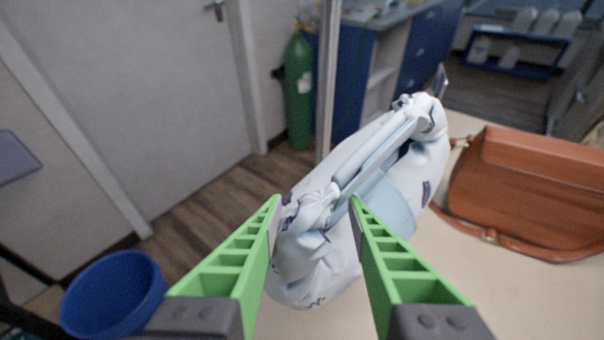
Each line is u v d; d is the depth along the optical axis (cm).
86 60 100.6
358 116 180.3
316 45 170.9
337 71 171.5
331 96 41.8
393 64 199.5
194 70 136.7
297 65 157.2
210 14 130.7
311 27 141.8
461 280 47.8
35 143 93.3
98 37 100.4
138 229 140.8
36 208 101.7
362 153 14.8
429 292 9.1
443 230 55.9
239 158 193.6
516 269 49.1
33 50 88.5
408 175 20.9
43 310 110.4
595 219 44.4
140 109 123.8
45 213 104.8
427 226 56.7
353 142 23.6
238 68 156.7
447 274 48.7
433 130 18.3
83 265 126.2
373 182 19.5
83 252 123.7
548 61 295.6
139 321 88.2
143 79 119.3
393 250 11.5
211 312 7.6
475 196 52.5
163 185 151.8
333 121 197.6
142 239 146.0
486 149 47.2
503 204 50.6
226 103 162.4
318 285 19.7
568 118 158.2
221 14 134.7
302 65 157.6
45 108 90.5
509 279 47.8
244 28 139.3
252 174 186.0
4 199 93.1
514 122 227.9
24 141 90.7
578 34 270.5
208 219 156.6
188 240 146.0
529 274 48.4
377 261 9.9
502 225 52.7
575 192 43.9
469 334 6.8
